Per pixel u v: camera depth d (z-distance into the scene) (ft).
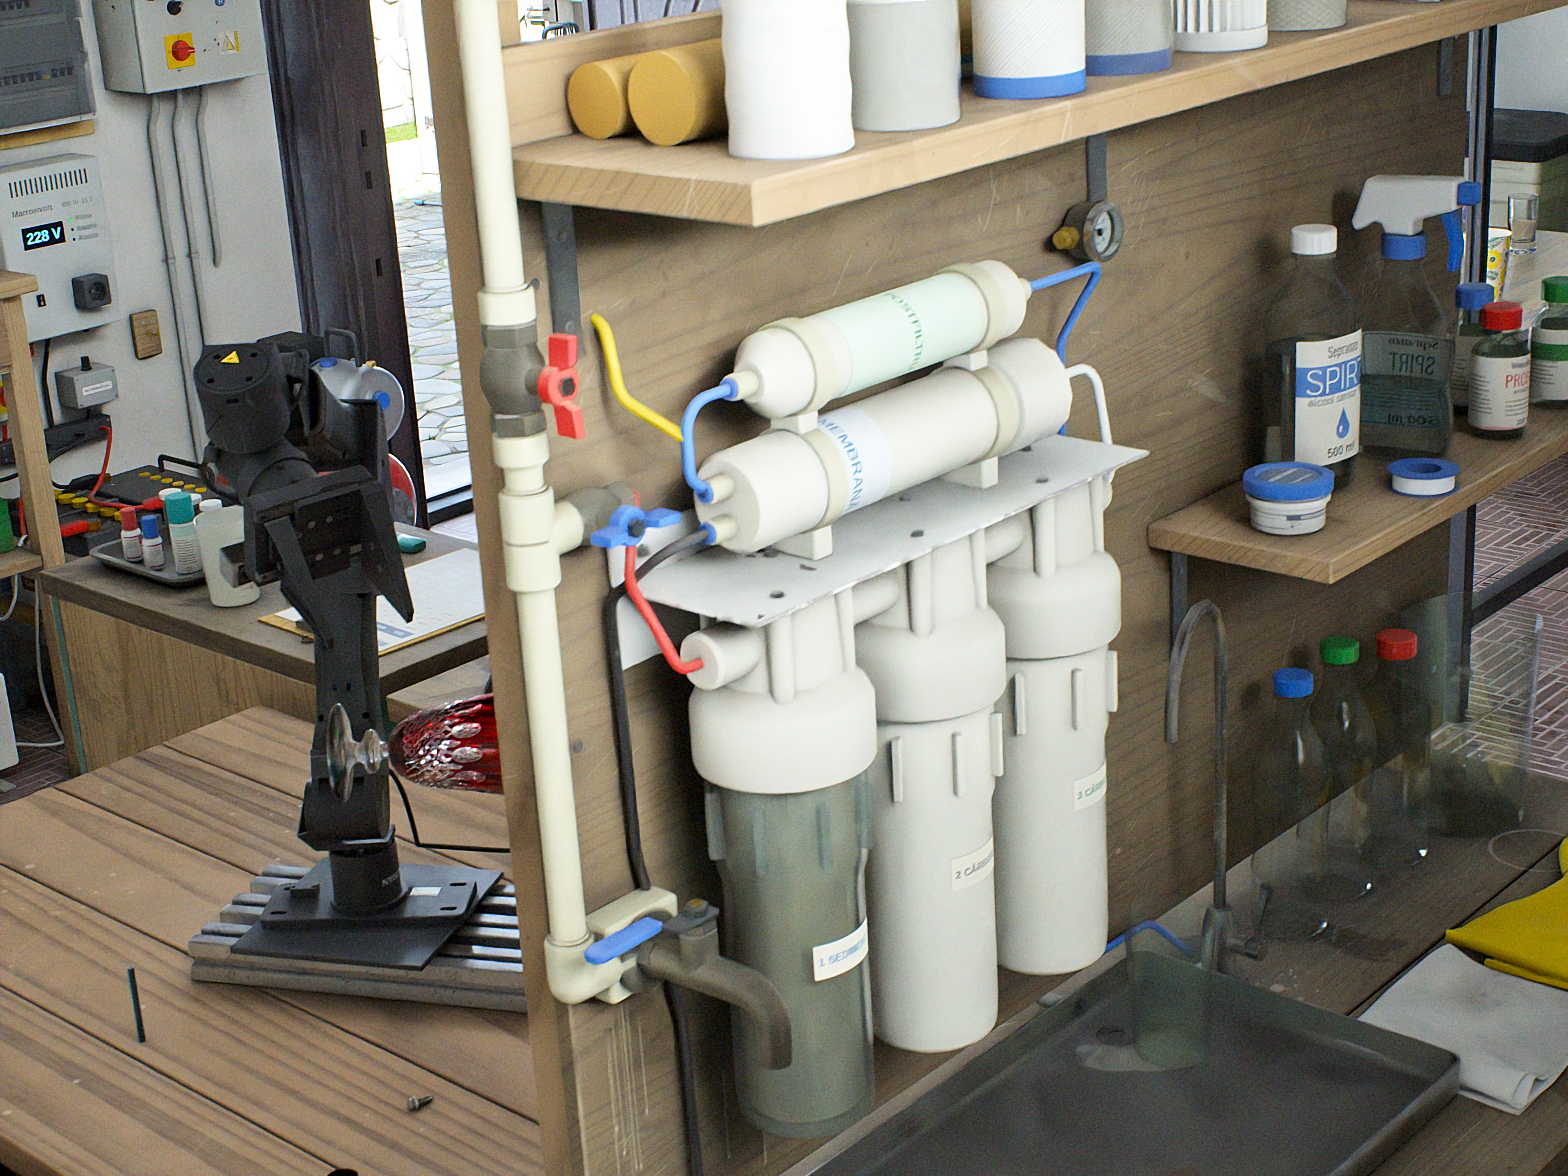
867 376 4.610
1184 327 5.878
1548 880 6.649
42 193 15.736
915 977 5.039
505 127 4.046
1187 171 5.759
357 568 7.037
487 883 7.395
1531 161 18.925
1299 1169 5.400
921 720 4.799
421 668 9.102
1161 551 5.992
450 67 4.143
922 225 5.052
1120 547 5.850
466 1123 6.405
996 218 5.237
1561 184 19.273
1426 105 6.573
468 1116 6.437
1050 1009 5.949
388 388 16.398
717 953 4.578
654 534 4.609
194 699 9.792
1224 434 6.111
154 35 15.931
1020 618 5.058
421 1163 6.237
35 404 14.584
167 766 8.778
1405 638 6.606
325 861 7.605
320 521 5.949
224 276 17.295
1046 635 5.063
